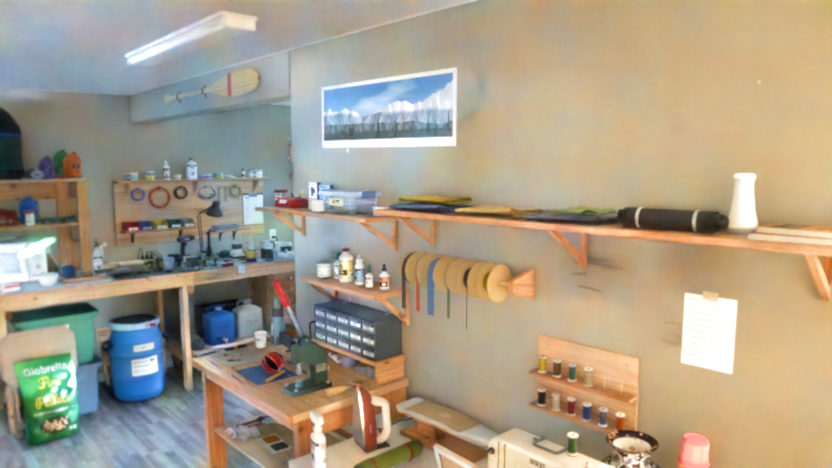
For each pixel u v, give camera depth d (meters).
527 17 2.047
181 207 5.382
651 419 1.833
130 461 3.681
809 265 1.341
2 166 4.122
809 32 1.436
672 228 1.555
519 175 2.129
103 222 4.971
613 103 1.843
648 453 1.652
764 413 1.587
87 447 3.853
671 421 1.785
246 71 3.450
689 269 1.712
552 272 2.061
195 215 5.478
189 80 4.098
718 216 1.475
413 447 2.196
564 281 2.028
